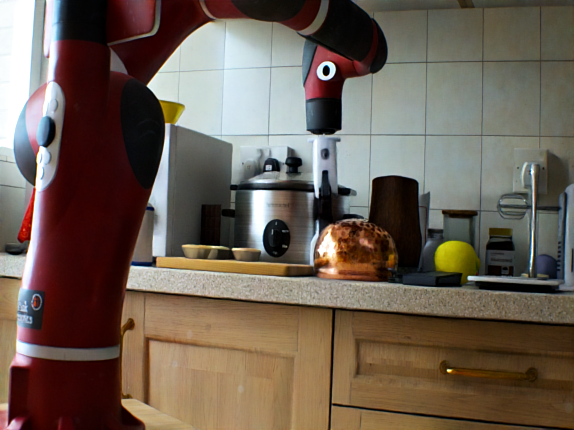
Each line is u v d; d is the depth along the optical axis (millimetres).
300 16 1355
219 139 2064
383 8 2022
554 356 1317
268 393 1518
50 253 928
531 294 1302
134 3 947
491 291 1331
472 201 1944
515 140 1907
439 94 1987
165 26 1302
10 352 1775
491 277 1402
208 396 1568
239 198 1876
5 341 1782
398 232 1688
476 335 1367
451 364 1383
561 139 1863
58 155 942
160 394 1612
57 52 959
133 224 971
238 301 1549
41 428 909
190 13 1370
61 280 922
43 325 919
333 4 1409
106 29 984
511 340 1342
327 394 1470
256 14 1313
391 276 1519
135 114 993
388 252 1549
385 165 2036
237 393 1543
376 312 1440
